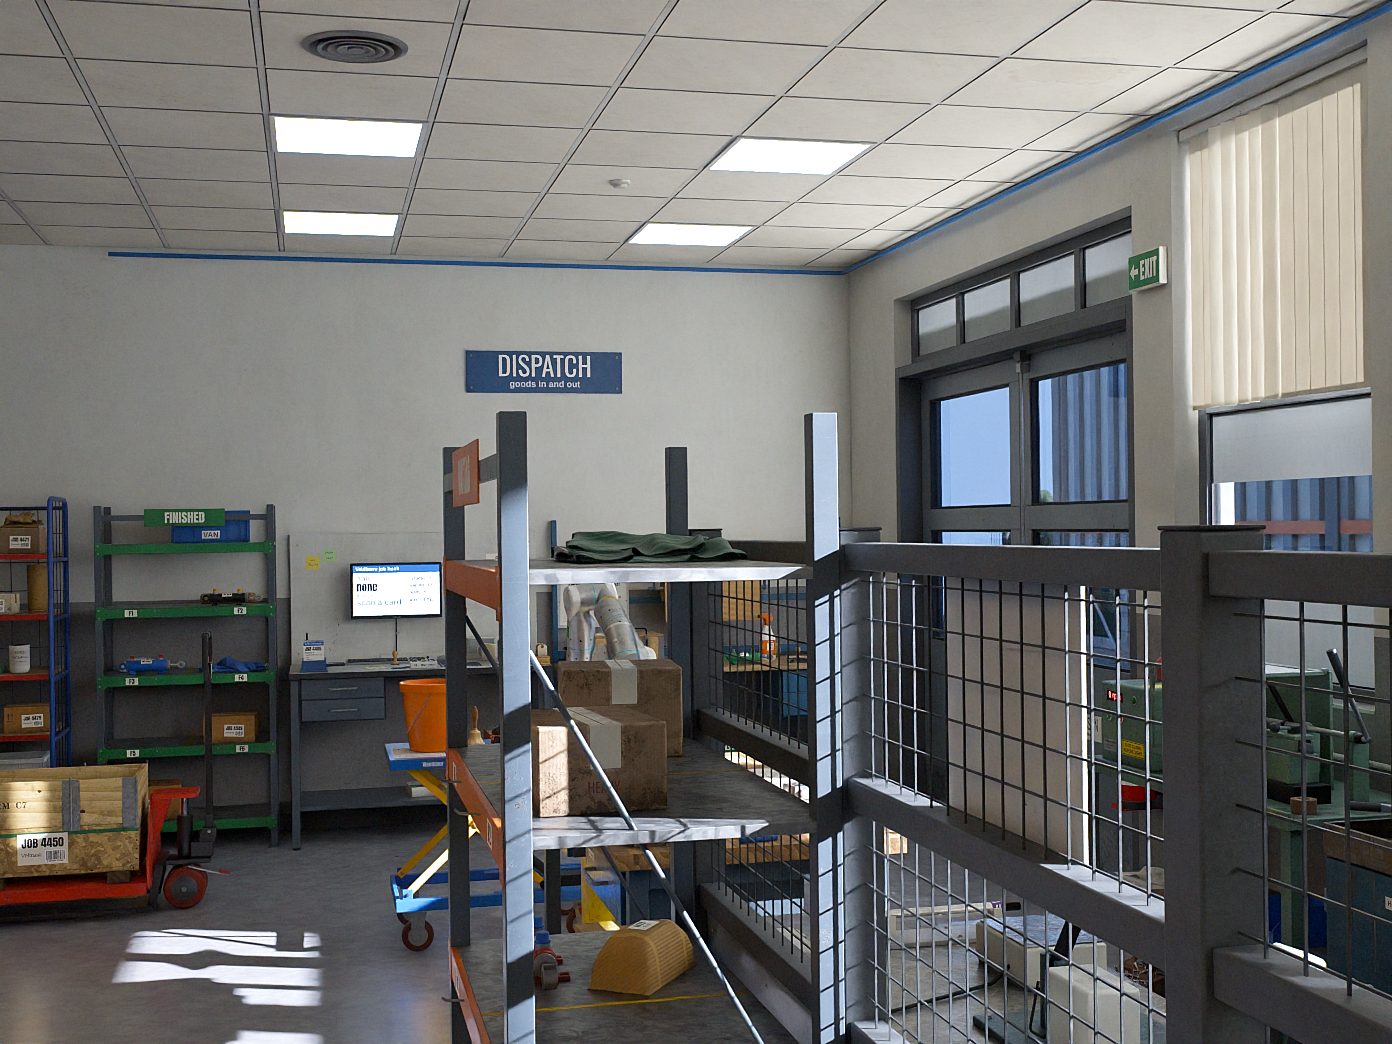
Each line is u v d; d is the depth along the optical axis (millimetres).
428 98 5703
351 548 8851
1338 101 5082
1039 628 1632
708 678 2919
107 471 8577
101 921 6792
